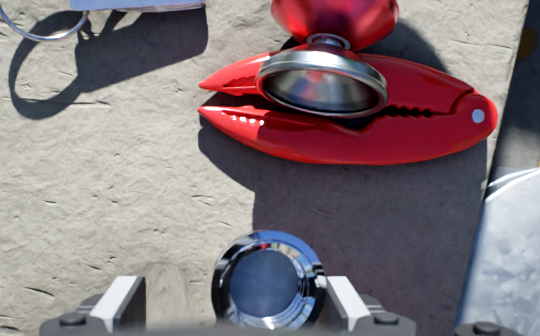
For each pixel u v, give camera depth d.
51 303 0.284
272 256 0.165
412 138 0.300
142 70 0.289
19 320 0.281
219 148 0.296
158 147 0.291
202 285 0.295
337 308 0.140
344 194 0.307
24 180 0.281
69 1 0.267
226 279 0.151
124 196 0.289
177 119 0.292
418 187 0.313
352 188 0.308
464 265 0.319
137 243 0.290
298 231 0.303
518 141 0.931
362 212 0.309
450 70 0.316
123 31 0.287
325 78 0.284
